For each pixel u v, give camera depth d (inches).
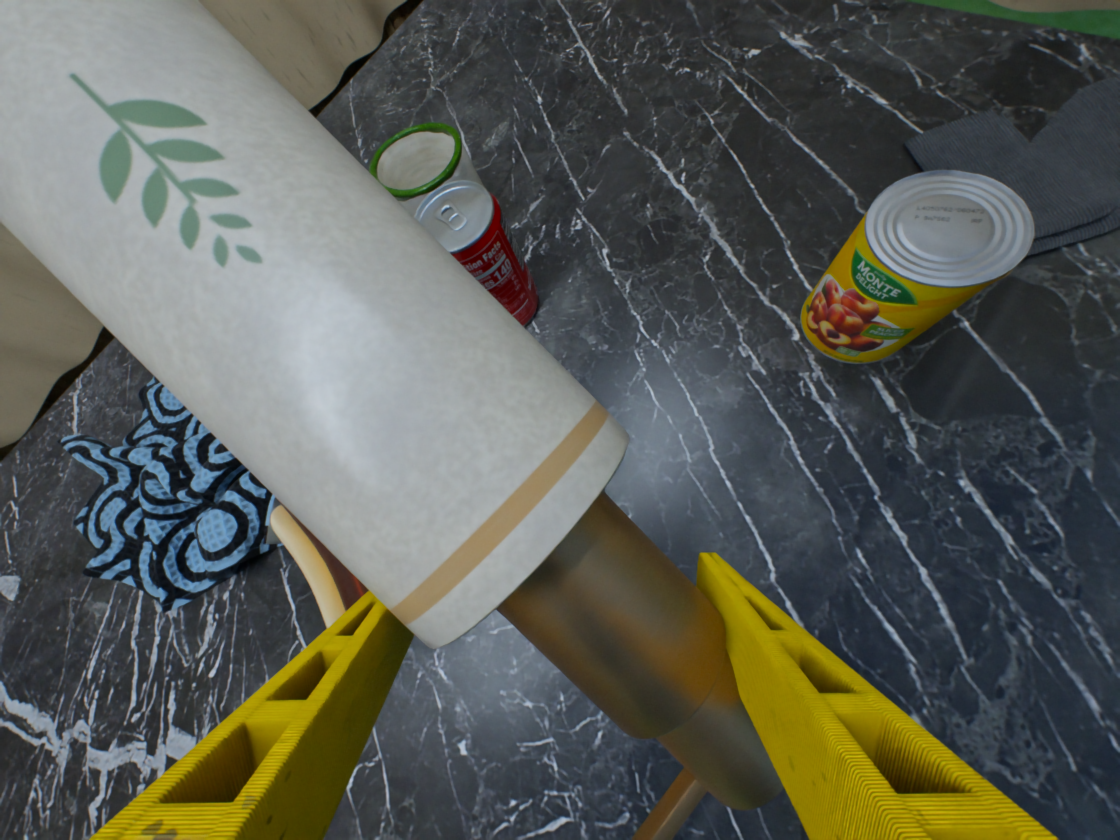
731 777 2.75
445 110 18.99
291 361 2.07
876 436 11.17
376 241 2.36
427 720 11.70
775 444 11.69
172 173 2.08
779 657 2.36
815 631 10.25
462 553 2.09
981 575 9.82
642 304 13.89
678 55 16.70
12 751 14.51
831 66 14.88
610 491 12.36
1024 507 10.00
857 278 9.38
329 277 2.15
